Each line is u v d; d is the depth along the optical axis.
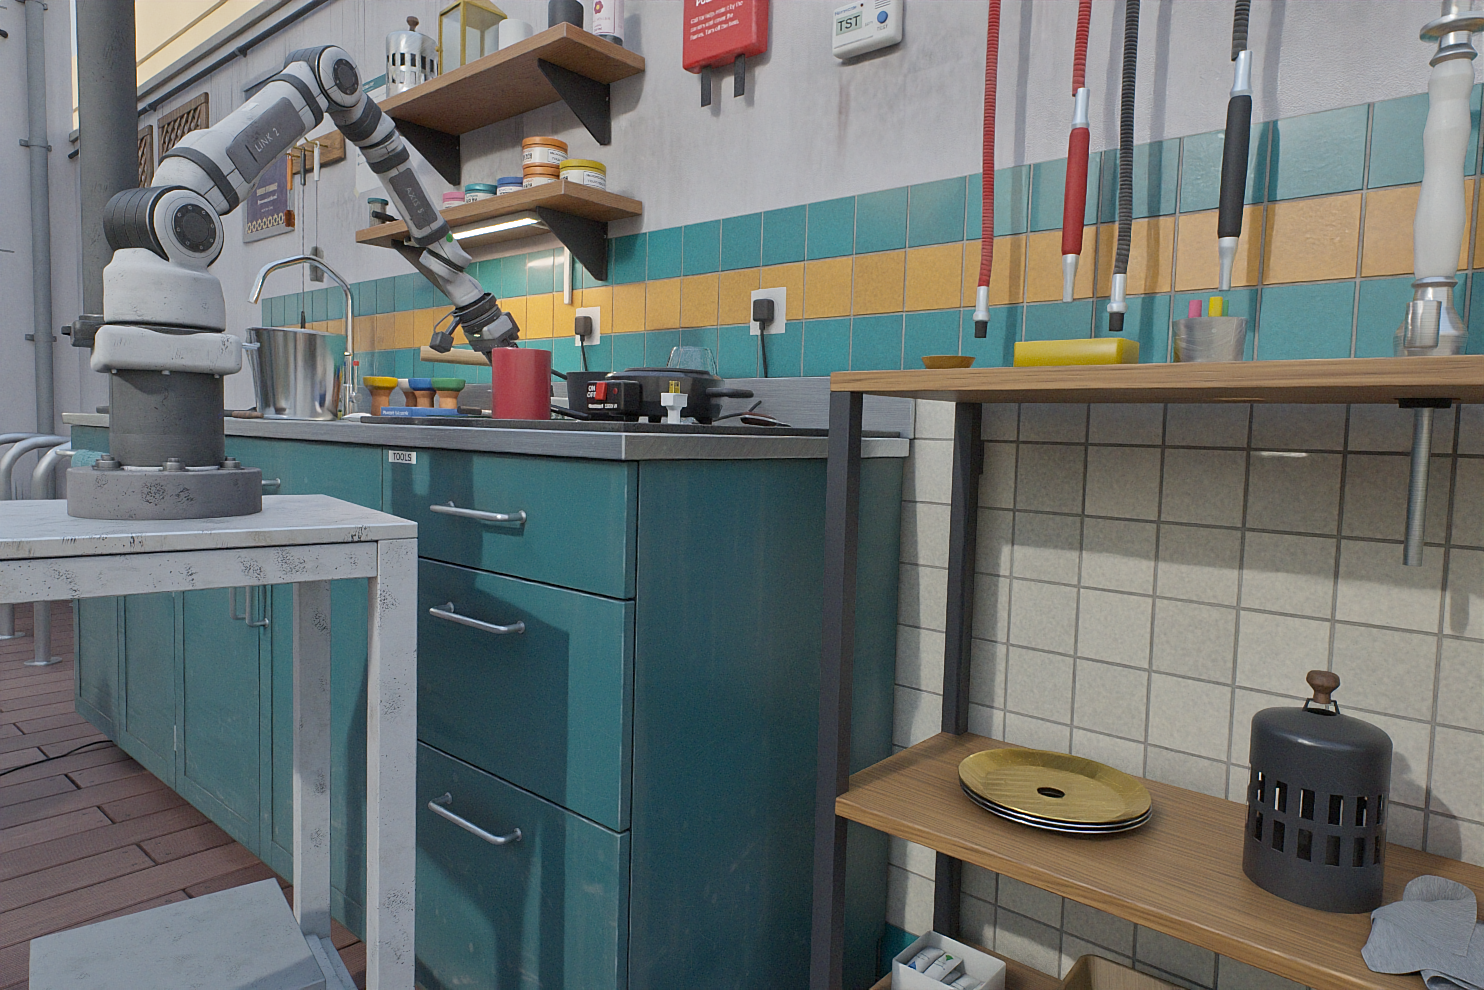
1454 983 0.762
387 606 0.900
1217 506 1.153
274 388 1.901
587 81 1.841
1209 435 1.157
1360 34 1.046
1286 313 1.097
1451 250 0.878
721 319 1.695
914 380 1.020
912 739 1.455
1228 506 1.145
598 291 1.921
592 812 1.048
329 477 1.454
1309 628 1.092
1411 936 0.816
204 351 0.905
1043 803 1.077
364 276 2.589
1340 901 0.872
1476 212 0.982
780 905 1.258
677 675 1.072
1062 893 0.928
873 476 1.368
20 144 4.248
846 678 1.111
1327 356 1.071
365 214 2.573
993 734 1.363
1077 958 1.291
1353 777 0.863
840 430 1.087
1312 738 0.877
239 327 3.182
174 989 0.927
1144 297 1.203
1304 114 1.081
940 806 1.092
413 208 1.237
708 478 1.090
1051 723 1.304
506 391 1.231
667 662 1.057
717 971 1.163
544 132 2.031
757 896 1.217
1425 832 1.028
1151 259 1.196
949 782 1.169
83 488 0.867
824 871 1.124
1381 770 0.869
